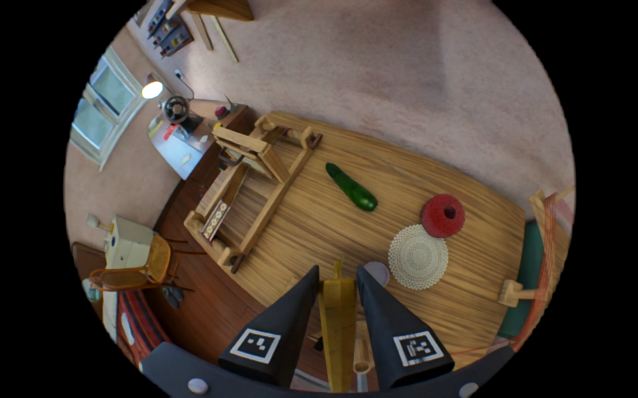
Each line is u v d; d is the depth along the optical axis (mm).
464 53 183
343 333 95
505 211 334
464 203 379
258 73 532
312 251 407
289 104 631
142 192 1161
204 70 635
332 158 511
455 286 300
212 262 1184
